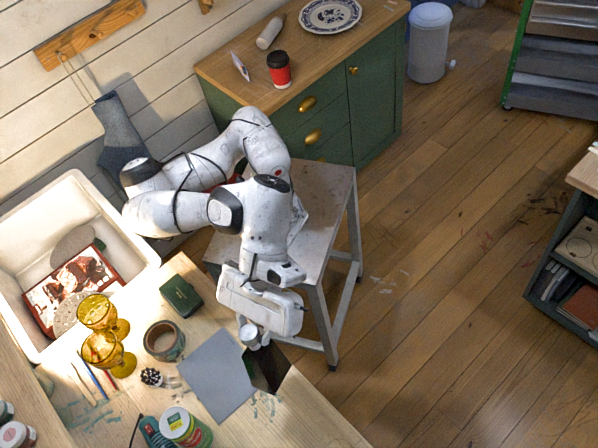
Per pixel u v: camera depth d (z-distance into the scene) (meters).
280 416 1.189
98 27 1.670
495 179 2.582
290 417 1.185
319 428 1.162
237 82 1.939
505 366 2.051
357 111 2.303
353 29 2.023
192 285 1.408
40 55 1.592
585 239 1.787
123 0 1.677
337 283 2.375
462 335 2.149
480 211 2.486
